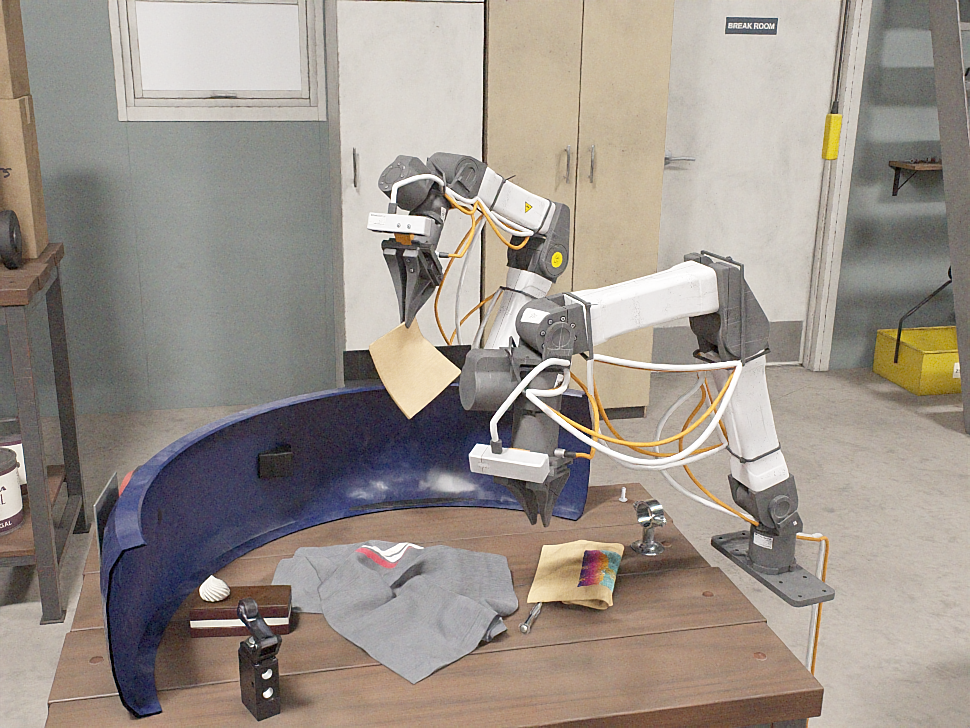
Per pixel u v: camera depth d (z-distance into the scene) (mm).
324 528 1608
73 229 4140
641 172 4062
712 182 4739
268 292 4378
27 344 2618
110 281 4228
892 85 4713
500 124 3889
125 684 1193
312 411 1605
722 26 4540
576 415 1639
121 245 4196
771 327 5019
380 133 3804
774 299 4980
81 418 4316
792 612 2941
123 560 1306
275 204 4279
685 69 4560
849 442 4174
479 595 1415
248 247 4306
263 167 4227
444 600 1362
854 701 2555
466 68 3803
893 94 4727
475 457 1228
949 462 3992
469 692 1215
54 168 4060
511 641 1317
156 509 1397
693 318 1381
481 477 1710
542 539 1582
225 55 4112
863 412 4508
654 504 1532
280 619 1319
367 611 1372
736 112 4667
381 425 1669
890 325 5075
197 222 4234
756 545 1473
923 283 5046
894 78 4705
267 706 1160
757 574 1470
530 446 1273
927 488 3760
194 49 4082
